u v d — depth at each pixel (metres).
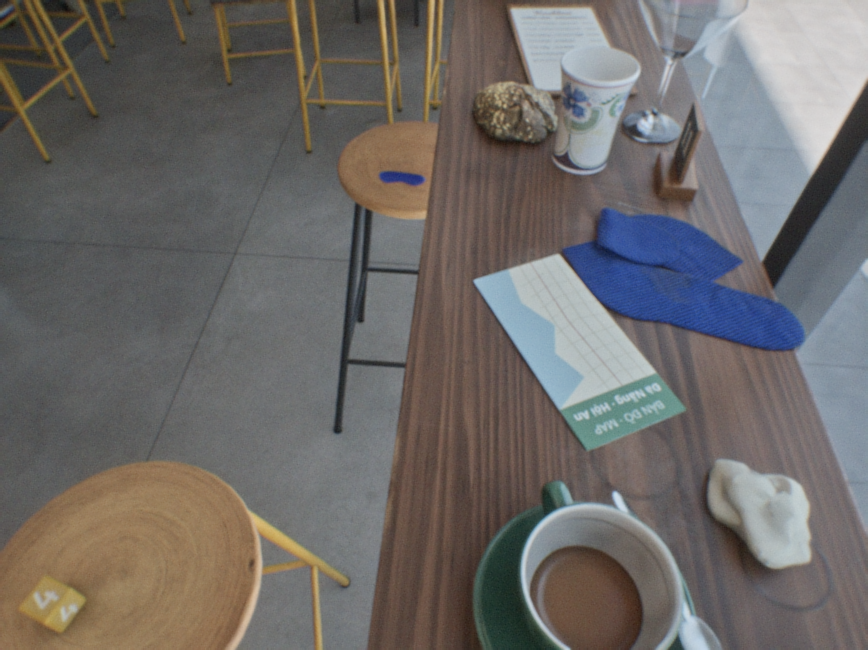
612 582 0.403
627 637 0.382
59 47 2.475
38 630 0.676
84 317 1.964
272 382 1.811
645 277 0.618
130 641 0.671
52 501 0.773
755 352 0.561
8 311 1.976
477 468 0.481
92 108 2.692
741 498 0.440
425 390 0.528
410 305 2.020
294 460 1.646
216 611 0.692
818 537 0.449
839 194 0.610
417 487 0.470
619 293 0.603
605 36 0.963
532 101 0.774
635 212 0.691
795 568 0.434
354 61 2.621
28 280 2.067
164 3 3.520
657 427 0.508
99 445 1.666
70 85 2.906
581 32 0.970
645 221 0.675
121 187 2.404
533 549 0.396
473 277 0.619
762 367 0.550
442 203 0.696
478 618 0.392
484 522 0.453
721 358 0.556
